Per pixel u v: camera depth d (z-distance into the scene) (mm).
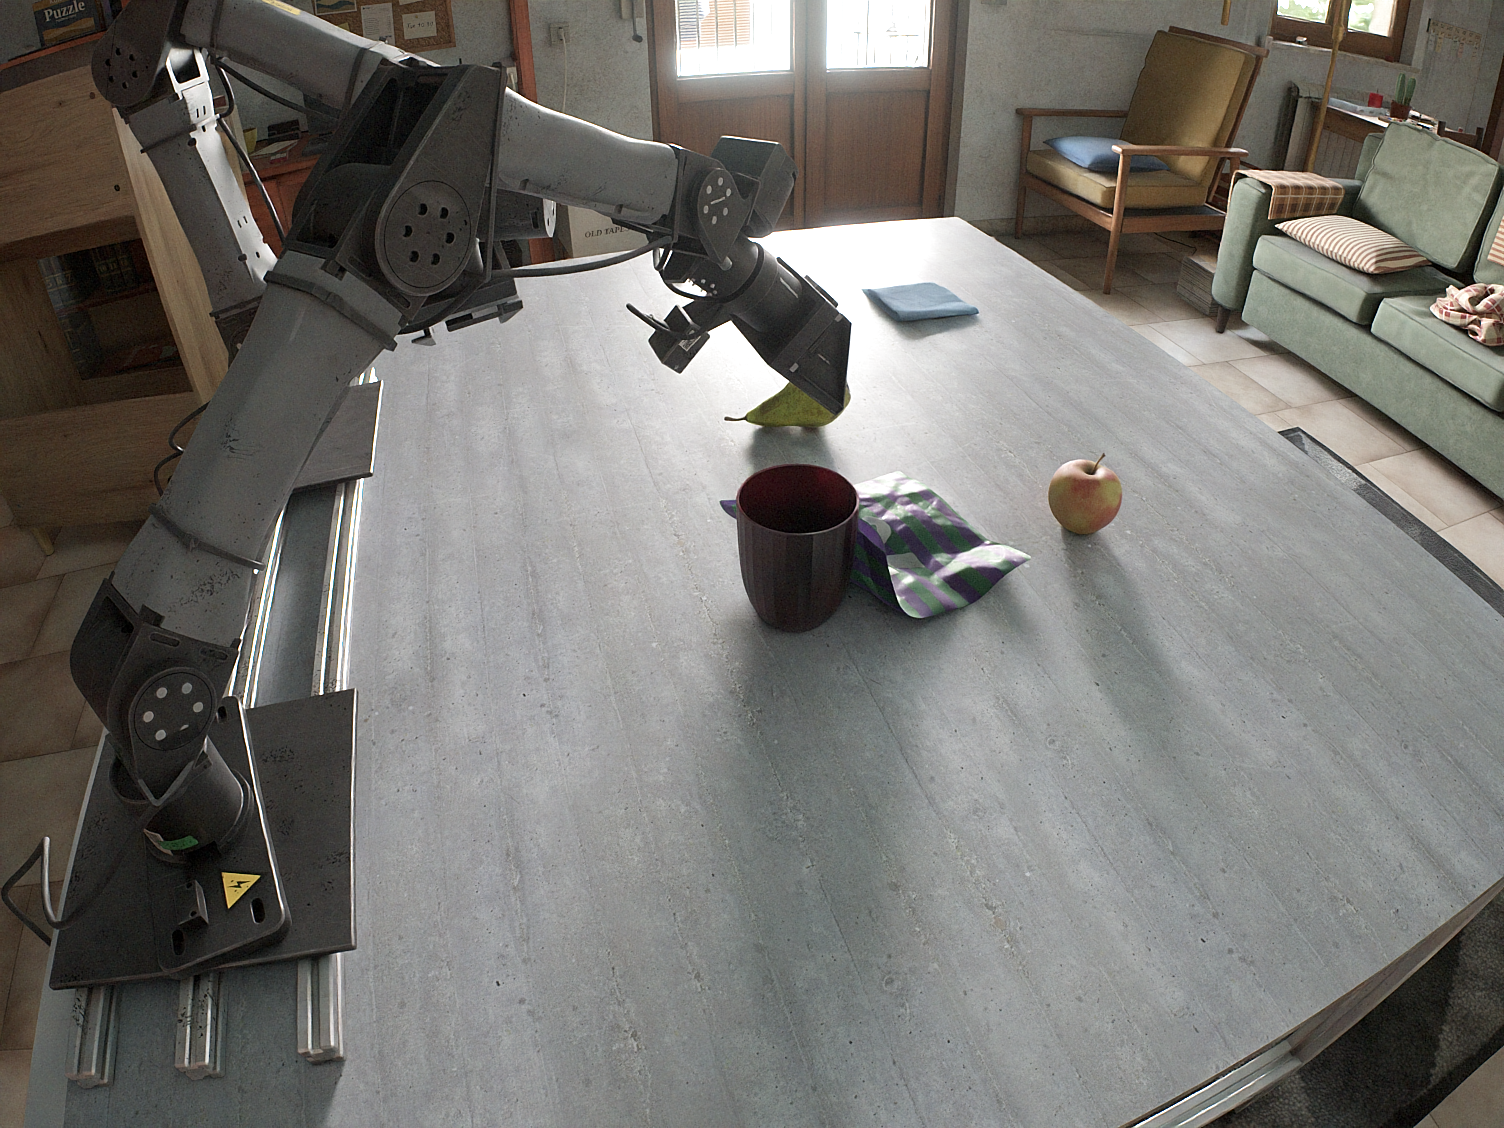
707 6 4561
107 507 1870
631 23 2758
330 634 581
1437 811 447
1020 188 3514
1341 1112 904
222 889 396
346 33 573
